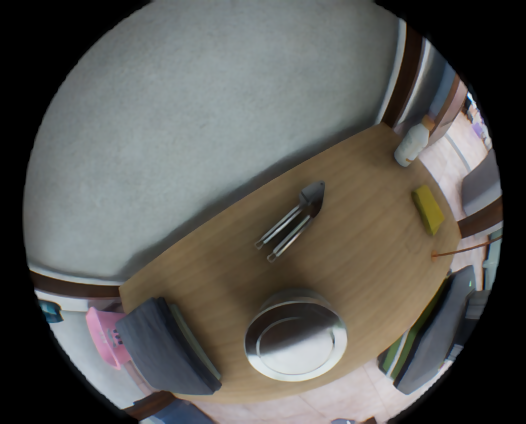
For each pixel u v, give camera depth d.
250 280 0.239
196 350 0.191
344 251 0.222
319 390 0.267
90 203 0.118
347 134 0.347
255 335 0.136
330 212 0.247
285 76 0.142
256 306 0.223
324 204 0.254
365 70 0.147
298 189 0.272
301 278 0.224
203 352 0.199
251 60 0.106
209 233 0.282
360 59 0.121
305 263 0.230
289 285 0.224
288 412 0.222
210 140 0.187
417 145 0.161
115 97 0.059
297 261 0.234
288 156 0.317
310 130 0.271
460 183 0.321
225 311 0.229
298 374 0.105
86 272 0.187
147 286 0.275
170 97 0.104
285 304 0.143
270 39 0.084
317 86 0.173
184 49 0.062
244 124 0.192
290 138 0.267
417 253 0.179
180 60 0.072
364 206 0.236
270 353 0.122
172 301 0.252
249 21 0.054
